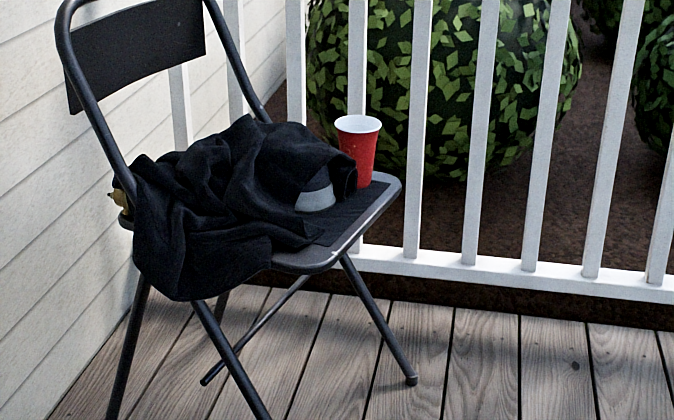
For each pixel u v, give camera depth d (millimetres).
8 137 1419
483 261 1853
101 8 1702
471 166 1740
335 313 1946
